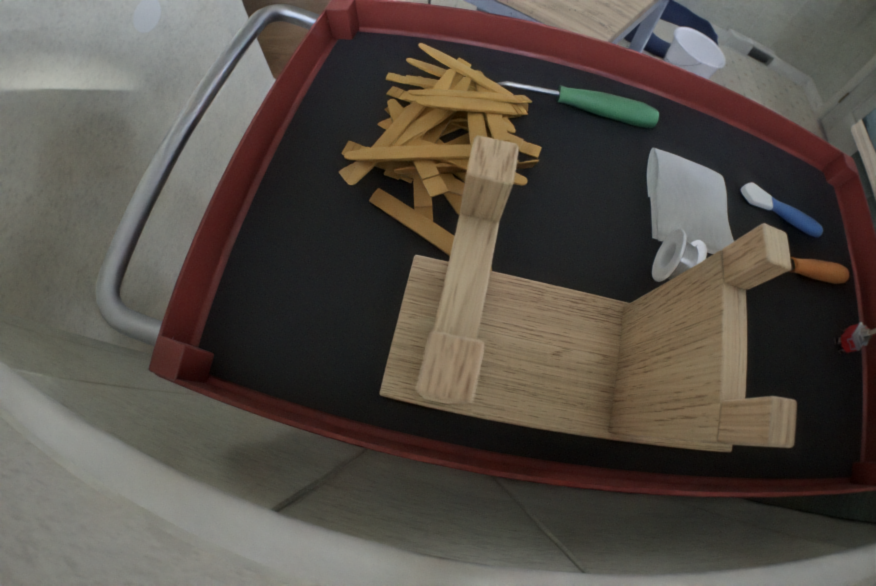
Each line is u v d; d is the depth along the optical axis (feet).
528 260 1.017
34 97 1.384
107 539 0.335
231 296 0.973
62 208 1.863
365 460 1.516
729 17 4.967
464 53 1.262
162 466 0.542
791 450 0.849
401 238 1.029
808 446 0.849
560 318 0.917
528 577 0.493
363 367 0.926
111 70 1.907
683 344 0.616
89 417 0.723
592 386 0.868
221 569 0.399
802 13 4.055
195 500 0.491
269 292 0.978
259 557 0.441
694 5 5.087
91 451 0.491
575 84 1.231
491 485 1.543
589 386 0.868
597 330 0.909
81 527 0.325
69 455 0.462
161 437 0.852
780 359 0.938
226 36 3.001
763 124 1.168
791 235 1.078
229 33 3.024
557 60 1.268
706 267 0.587
